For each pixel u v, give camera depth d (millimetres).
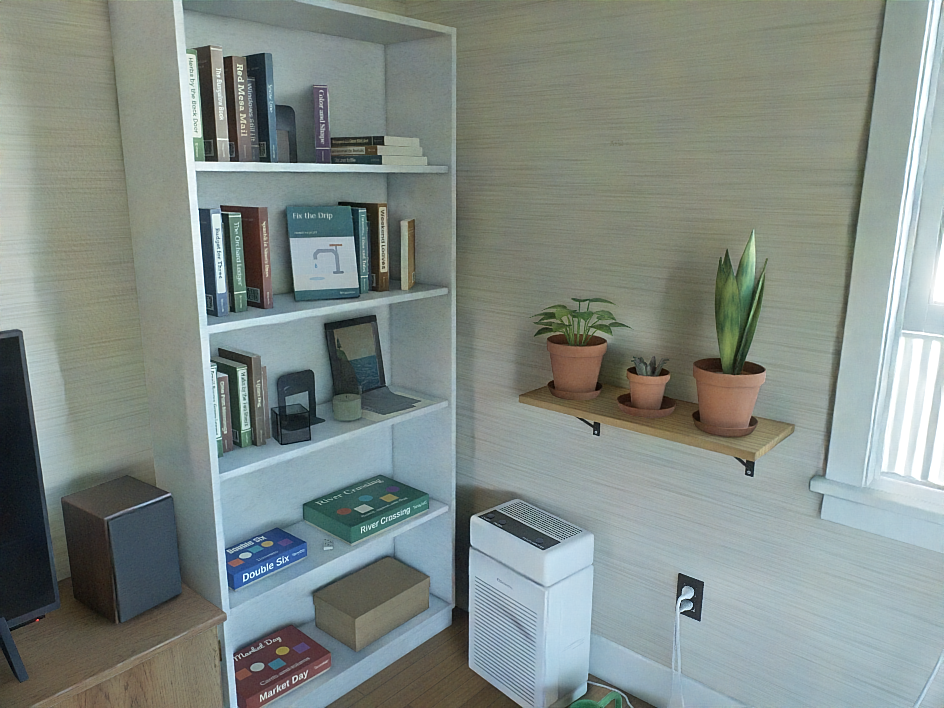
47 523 1429
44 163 1549
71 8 1541
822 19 1492
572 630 1974
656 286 1833
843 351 1559
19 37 1479
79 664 1396
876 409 1552
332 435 1908
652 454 1923
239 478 1997
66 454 1676
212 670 1576
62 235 1597
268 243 1750
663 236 1798
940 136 1455
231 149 1686
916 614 1570
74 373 1662
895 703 1630
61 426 1658
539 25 1923
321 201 2056
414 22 1863
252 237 1751
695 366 1603
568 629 1961
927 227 1495
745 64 1604
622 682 2098
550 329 1826
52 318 1608
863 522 1594
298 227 1882
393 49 2114
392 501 2179
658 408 1734
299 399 2107
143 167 1591
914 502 1514
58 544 1695
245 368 1787
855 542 1627
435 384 2239
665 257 1804
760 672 1830
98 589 1528
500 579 1999
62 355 1636
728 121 1649
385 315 2307
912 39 1385
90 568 1531
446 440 2249
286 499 2129
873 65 1448
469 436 2348
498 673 2068
